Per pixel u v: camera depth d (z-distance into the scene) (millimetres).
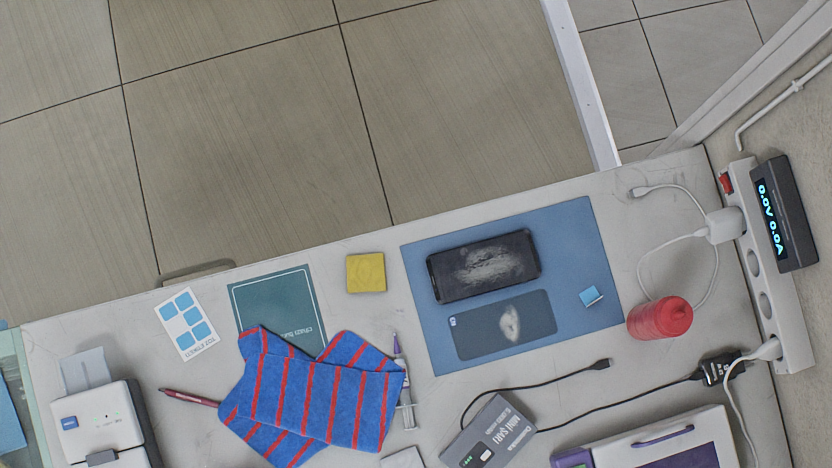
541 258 1269
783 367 1107
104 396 1150
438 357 1243
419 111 2291
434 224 1278
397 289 1262
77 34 2318
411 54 2317
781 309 1102
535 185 2262
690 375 1246
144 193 2244
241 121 2280
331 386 1220
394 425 1229
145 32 2319
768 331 1134
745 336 1256
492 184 2261
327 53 2315
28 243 2217
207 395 1232
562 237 1274
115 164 2257
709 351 1252
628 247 1276
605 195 1289
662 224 1283
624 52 2328
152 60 2306
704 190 1292
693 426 1140
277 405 1215
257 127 2278
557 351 1250
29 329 1242
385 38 2324
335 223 2239
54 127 2272
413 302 1259
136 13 2329
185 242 2225
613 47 2330
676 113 2301
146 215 2237
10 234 2220
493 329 1251
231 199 2245
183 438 1220
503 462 1193
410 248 1269
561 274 1265
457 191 2257
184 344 1243
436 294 1248
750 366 1249
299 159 2266
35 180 2246
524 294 1260
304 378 1224
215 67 2305
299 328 1250
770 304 1149
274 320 1251
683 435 1162
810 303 1073
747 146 1157
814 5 866
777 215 1048
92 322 1246
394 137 2278
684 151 1302
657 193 1291
